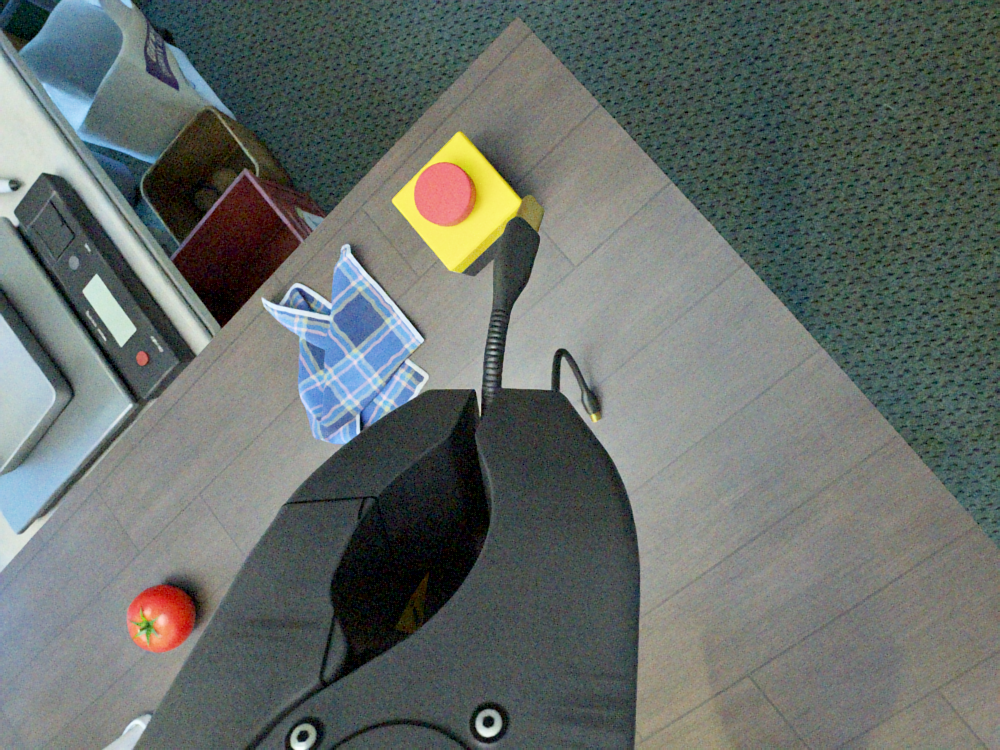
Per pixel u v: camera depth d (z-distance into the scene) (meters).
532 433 0.127
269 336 0.523
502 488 0.109
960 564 0.399
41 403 0.709
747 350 0.425
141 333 0.682
